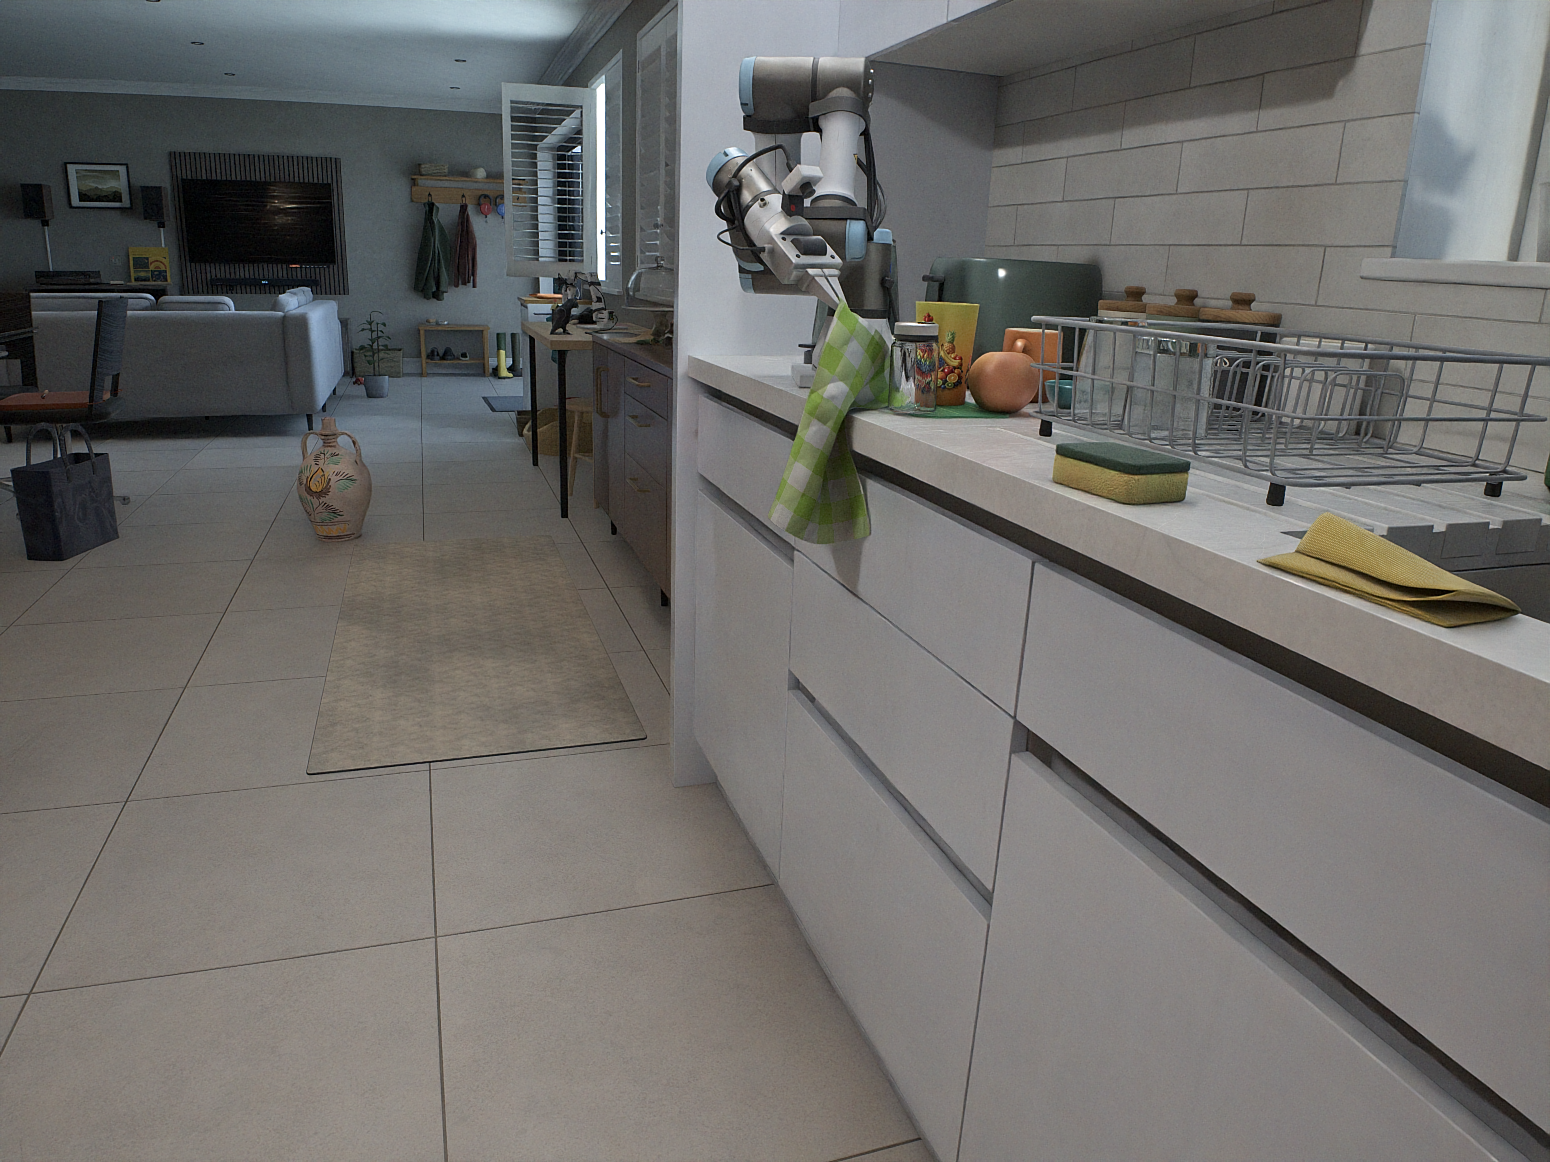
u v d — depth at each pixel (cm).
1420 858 53.3
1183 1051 72.5
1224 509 76.9
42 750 217.8
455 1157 123.2
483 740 232.2
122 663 266.4
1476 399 107.5
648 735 239.6
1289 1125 63.0
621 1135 128.0
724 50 175.5
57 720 232.2
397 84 819.0
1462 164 116.0
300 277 898.7
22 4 546.5
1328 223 124.3
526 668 274.1
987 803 98.0
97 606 308.0
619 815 204.3
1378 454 93.6
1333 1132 59.6
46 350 550.7
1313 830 60.3
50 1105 126.0
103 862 179.0
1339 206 122.5
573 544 397.4
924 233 197.6
